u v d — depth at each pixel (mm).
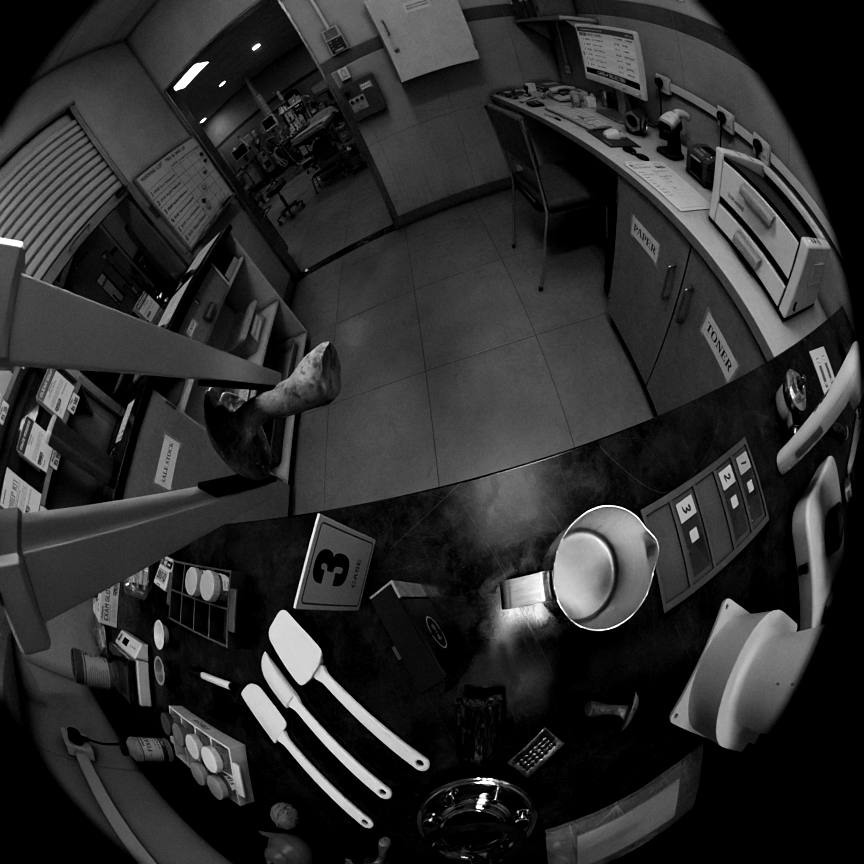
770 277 210
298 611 340
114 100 597
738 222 299
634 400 1013
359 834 157
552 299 1405
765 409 162
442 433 1350
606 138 709
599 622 176
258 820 178
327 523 264
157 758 220
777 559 90
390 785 194
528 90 1254
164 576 447
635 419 983
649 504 228
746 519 145
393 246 2214
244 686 311
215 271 1232
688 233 427
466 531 308
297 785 214
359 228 2624
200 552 461
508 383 1316
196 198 1456
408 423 1447
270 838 136
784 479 114
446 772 187
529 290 1492
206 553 453
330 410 1699
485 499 315
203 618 376
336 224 2916
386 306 1901
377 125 1631
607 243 1092
